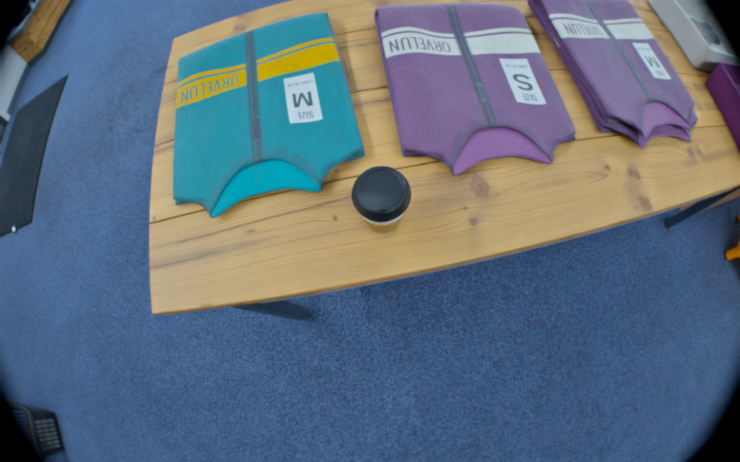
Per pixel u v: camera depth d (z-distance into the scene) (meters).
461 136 0.509
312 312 1.237
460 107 0.522
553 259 1.228
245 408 1.143
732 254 1.065
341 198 0.513
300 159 0.515
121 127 1.572
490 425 1.071
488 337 1.168
